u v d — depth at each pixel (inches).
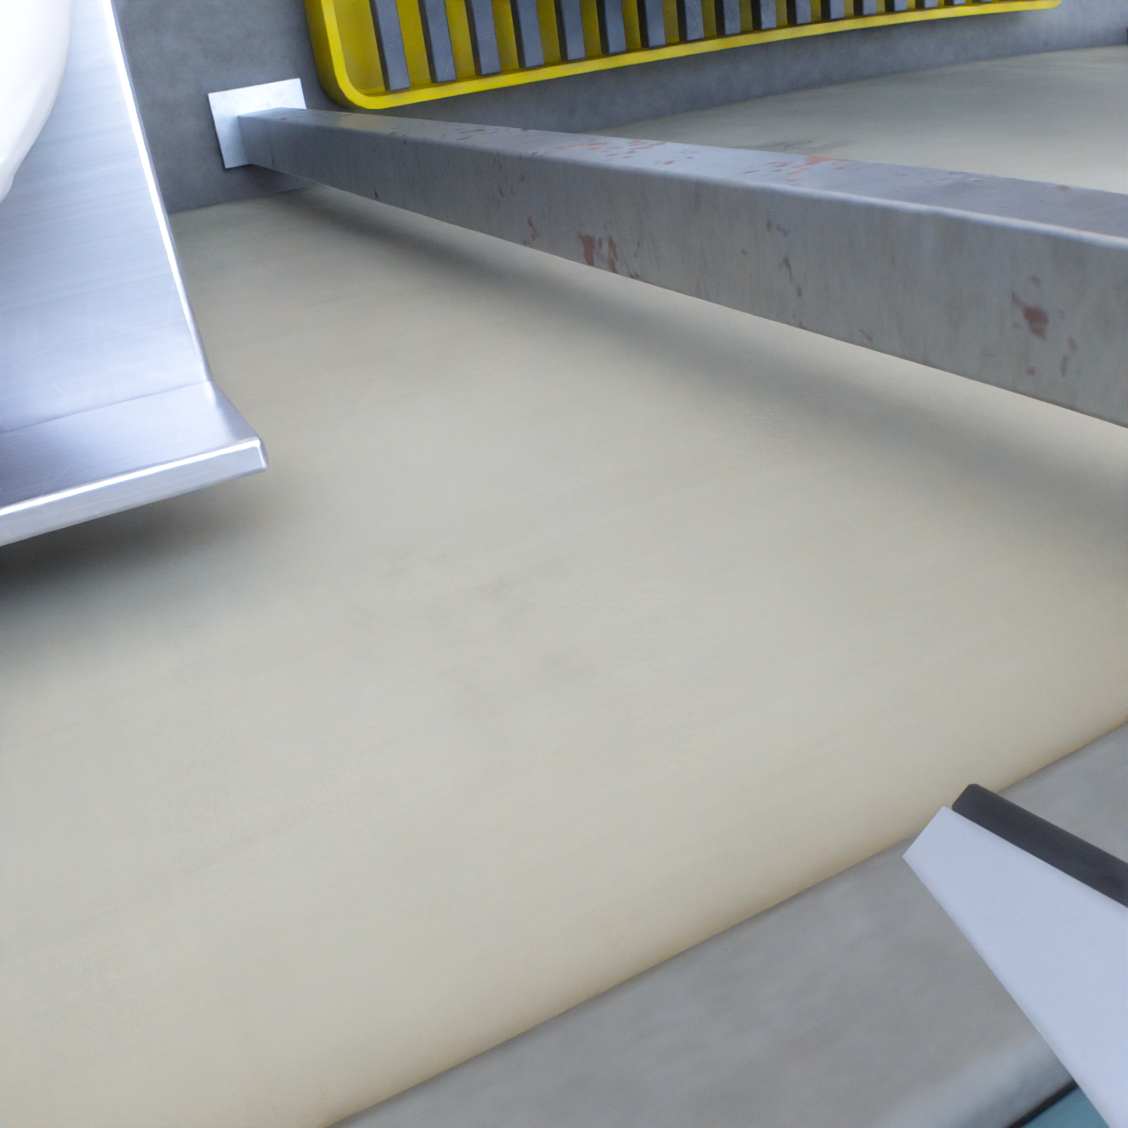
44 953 8.57
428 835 9.24
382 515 15.33
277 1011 7.79
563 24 46.81
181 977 8.19
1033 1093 6.29
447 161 25.94
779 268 15.71
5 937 8.77
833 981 6.83
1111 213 11.58
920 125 40.85
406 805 9.63
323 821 9.59
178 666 12.32
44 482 12.82
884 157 35.55
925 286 13.24
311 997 7.87
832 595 11.83
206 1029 7.72
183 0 43.16
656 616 11.91
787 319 15.91
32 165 13.88
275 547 14.84
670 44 51.51
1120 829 7.60
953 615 11.18
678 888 8.33
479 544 14.10
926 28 59.03
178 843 9.59
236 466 13.28
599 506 14.65
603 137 22.56
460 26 47.82
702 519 13.89
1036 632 10.71
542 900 8.41
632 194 18.76
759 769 9.43
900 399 16.63
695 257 17.59
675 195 17.56
